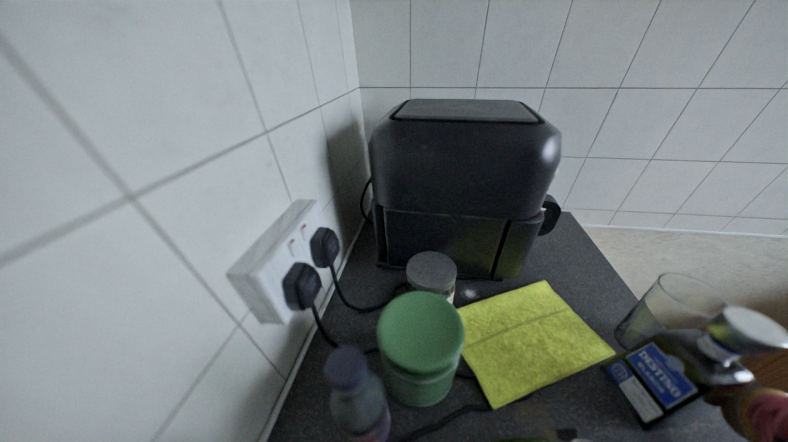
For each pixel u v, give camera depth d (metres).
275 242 0.261
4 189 0.107
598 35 0.464
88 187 0.133
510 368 0.348
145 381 0.167
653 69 0.485
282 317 0.268
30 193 0.114
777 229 0.665
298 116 0.329
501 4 0.453
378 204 0.425
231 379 0.243
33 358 0.118
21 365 0.115
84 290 0.134
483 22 0.472
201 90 0.193
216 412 0.228
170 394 0.185
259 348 0.282
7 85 0.106
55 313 0.124
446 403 0.322
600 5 0.439
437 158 0.336
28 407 0.118
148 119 0.159
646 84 0.502
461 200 0.369
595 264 0.523
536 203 0.363
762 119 0.515
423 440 0.292
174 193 0.178
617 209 0.685
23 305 0.114
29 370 0.117
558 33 0.469
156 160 0.165
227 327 0.234
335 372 0.177
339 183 0.489
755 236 0.682
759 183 0.596
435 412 0.315
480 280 0.491
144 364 0.166
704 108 0.515
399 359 0.252
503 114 0.353
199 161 0.195
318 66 0.374
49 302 0.122
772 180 0.588
